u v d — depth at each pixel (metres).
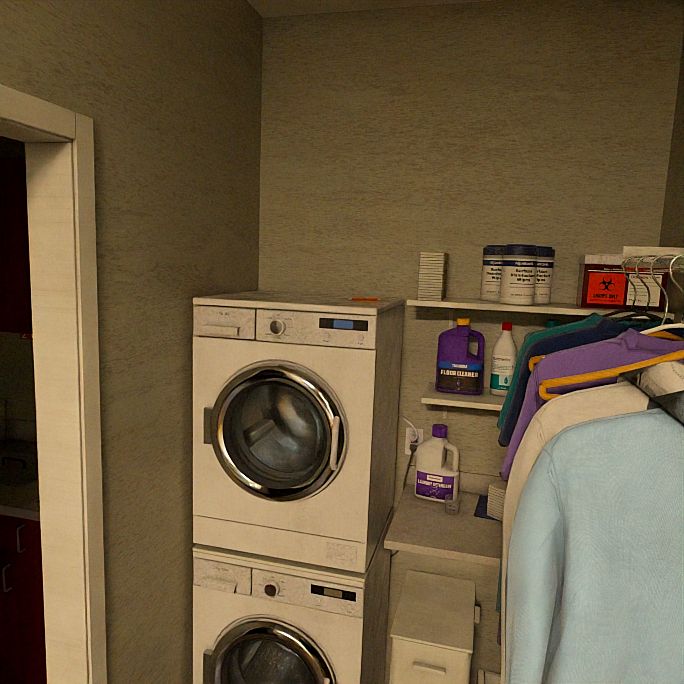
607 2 1.901
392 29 2.089
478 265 2.119
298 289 2.313
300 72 2.196
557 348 1.100
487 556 1.746
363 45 2.123
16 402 2.760
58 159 1.272
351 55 2.139
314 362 1.705
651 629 0.581
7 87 1.075
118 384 1.490
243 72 2.076
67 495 1.388
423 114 2.099
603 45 1.921
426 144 2.111
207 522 1.877
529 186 2.038
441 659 1.875
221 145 1.951
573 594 0.561
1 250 2.267
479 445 2.206
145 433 1.628
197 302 1.777
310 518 1.776
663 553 0.564
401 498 2.149
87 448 1.372
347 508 1.739
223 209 2.000
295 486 1.730
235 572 1.868
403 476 2.302
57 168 1.276
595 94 1.946
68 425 1.360
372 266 2.222
